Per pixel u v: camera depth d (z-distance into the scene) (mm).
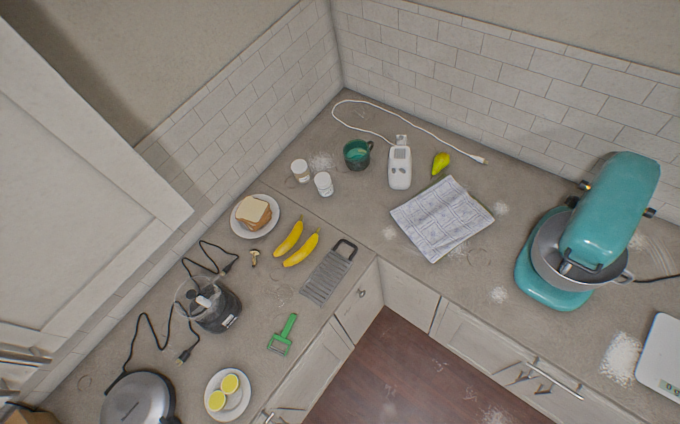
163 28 936
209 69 1100
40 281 671
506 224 1247
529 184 1306
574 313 1080
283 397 1325
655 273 1097
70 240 678
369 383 1918
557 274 945
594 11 860
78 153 607
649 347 993
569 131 1138
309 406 1756
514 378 1496
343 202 1395
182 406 1132
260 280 1295
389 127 1537
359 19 1325
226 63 1137
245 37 1145
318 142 1561
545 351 1045
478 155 1399
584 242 831
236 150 1348
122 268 795
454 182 1333
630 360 1000
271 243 1360
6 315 652
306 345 1161
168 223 835
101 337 1276
